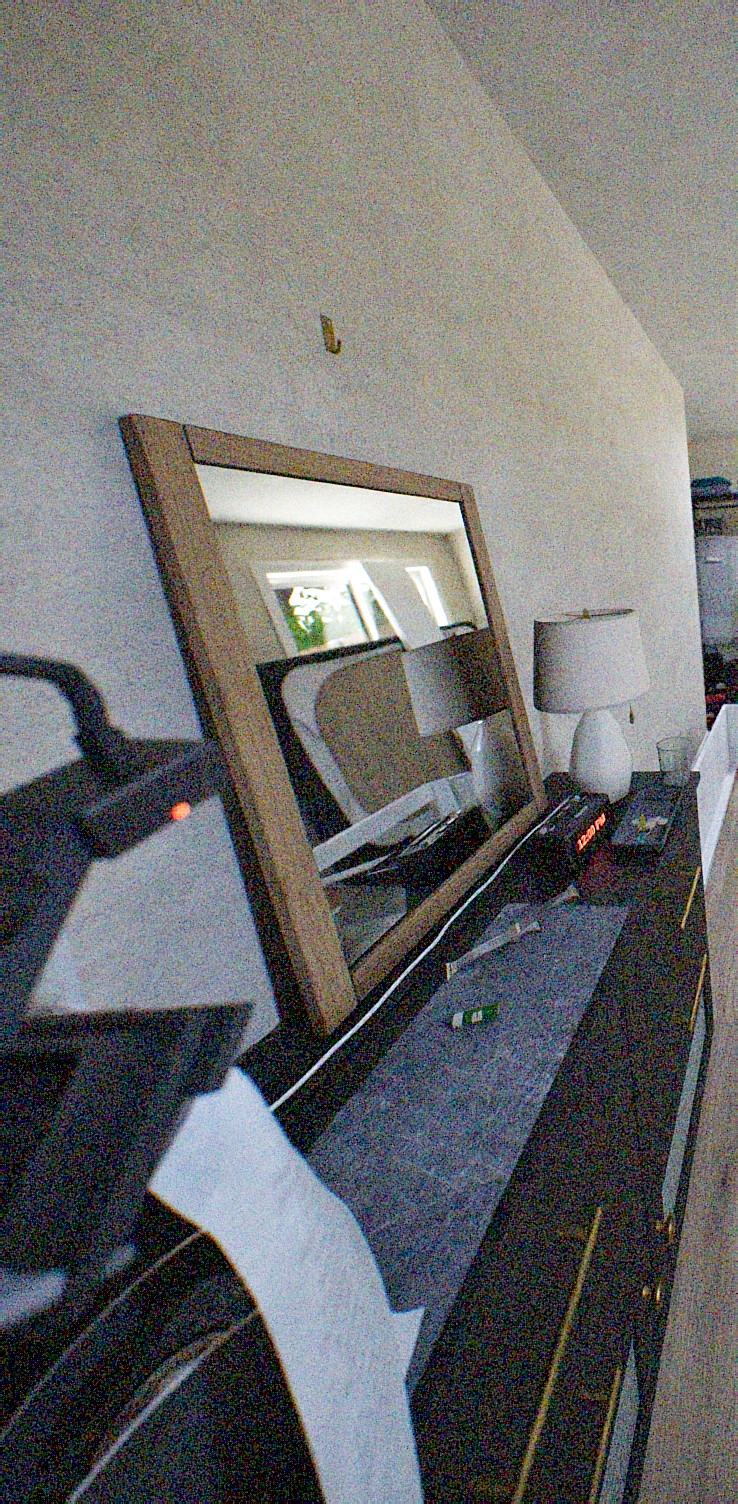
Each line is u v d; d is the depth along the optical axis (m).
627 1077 0.651
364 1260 0.274
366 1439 0.213
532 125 1.178
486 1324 0.359
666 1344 0.812
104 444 0.456
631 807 0.973
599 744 1.004
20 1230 0.133
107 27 0.471
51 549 0.420
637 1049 0.693
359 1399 0.217
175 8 0.525
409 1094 0.475
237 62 0.584
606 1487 0.553
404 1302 0.339
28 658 0.156
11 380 0.402
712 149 1.279
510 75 1.055
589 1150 0.534
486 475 1.032
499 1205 0.390
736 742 2.990
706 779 2.274
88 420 0.446
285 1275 0.202
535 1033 0.530
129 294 0.478
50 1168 0.139
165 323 0.505
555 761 1.269
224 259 0.561
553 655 0.923
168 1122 0.174
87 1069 0.148
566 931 0.675
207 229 0.546
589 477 1.568
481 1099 0.467
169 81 0.517
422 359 0.863
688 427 3.975
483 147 1.074
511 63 1.031
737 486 4.501
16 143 0.411
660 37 0.997
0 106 0.403
